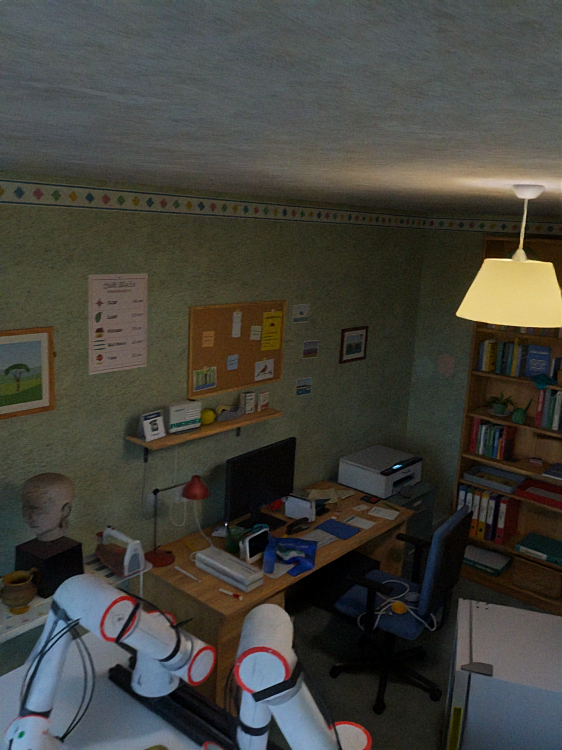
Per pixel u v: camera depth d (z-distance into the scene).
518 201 2.644
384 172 1.652
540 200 2.492
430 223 4.724
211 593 2.880
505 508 4.319
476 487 4.498
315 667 3.579
